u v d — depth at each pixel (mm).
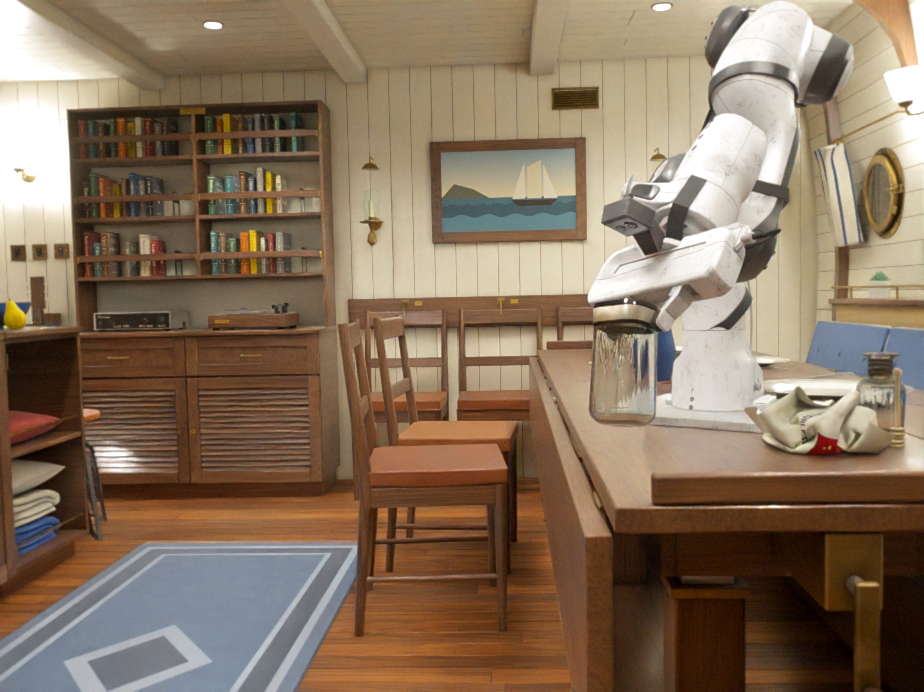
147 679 2288
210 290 4745
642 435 1417
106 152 4598
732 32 1313
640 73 4565
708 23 3988
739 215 1113
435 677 2276
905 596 1965
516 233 4624
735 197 1022
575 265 4642
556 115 4601
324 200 4484
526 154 4603
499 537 2553
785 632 2522
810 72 1307
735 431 1436
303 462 4322
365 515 2535
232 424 4331
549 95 4597
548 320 4643
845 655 2355
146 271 4600
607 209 991
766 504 946
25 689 2245
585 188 4590
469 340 4697
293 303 4724
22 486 3094
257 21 3815
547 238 4617
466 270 4676
